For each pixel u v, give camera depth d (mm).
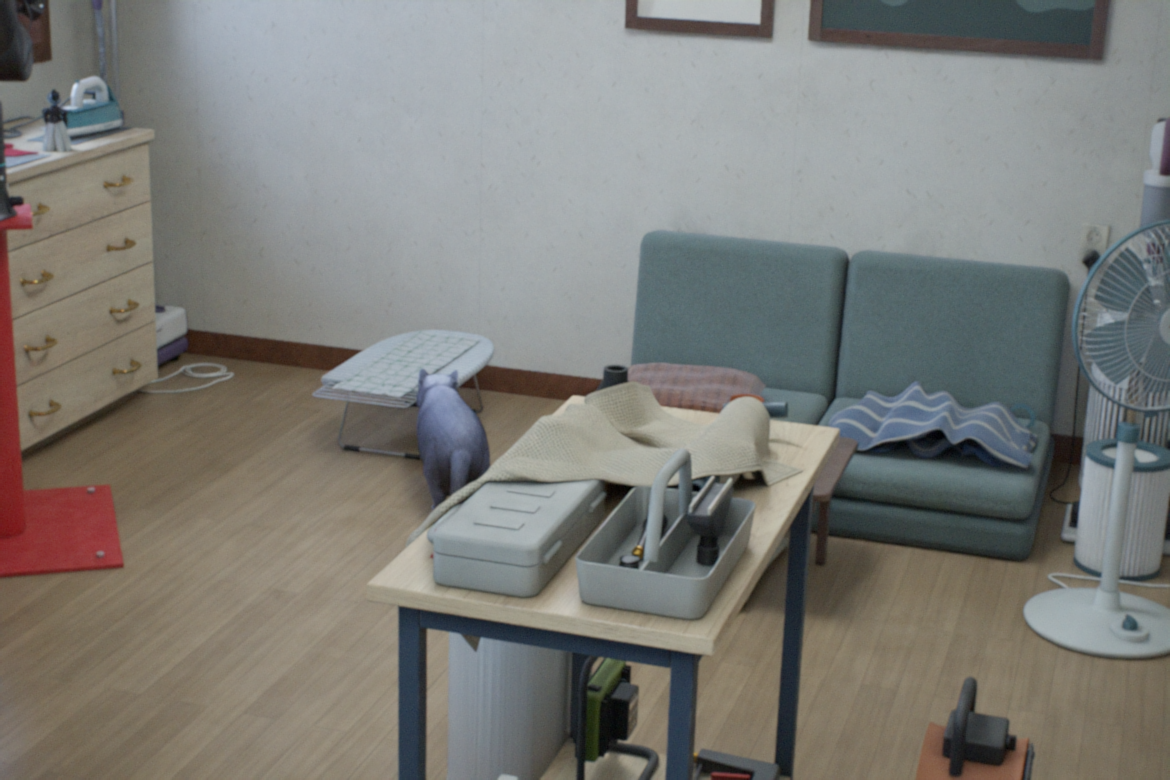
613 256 5505
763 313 5223
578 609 2311
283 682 3827
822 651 4043
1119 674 3979
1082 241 5076
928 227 5201
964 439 4774
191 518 4670
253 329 5940
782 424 3026
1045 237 5111
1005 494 4516
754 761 3138
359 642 4017
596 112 5398
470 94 5499
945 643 4101
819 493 4109
